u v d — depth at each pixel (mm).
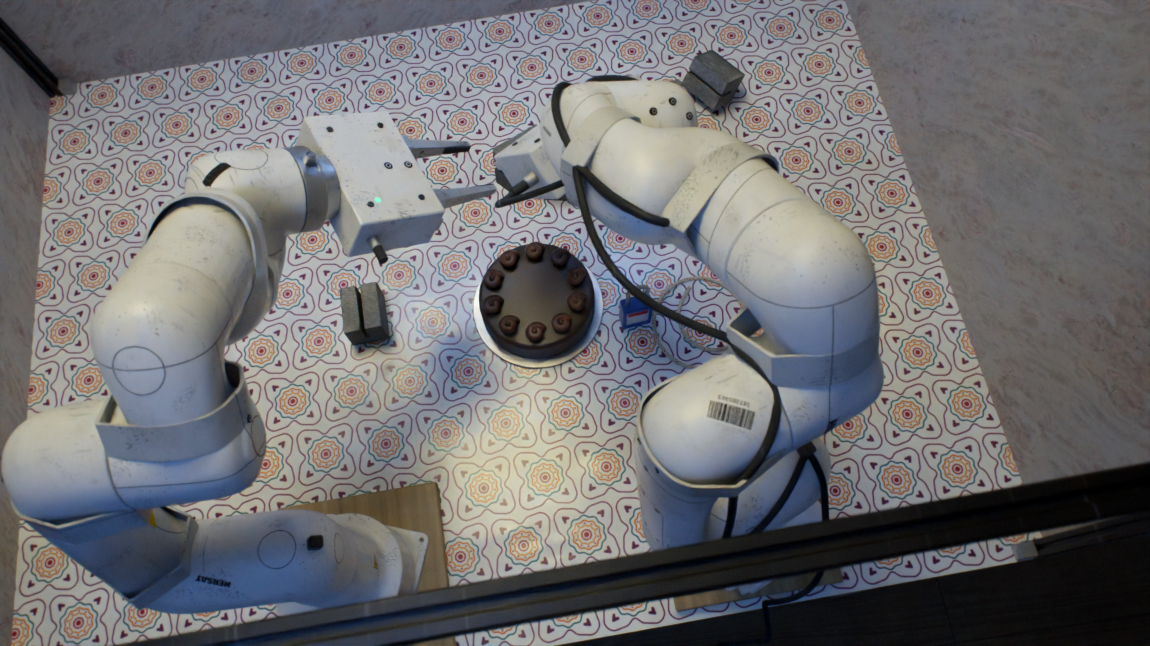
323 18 1236
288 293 1132
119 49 1224
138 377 521
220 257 592
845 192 1157
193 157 1217
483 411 1062
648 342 1087
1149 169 718
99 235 1175
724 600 956
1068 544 896
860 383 553
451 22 1287
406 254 1147
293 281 1138
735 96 1221
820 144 1186
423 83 1249
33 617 989
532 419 1056
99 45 1211
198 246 585
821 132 1194
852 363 534
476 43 1273
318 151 787
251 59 1278
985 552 977
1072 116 805
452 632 363
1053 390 911
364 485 1033
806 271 498
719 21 1271
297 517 740
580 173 596
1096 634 1687
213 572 713
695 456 544
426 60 1265
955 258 1075
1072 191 824
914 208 1144
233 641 365
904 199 1150
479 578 988
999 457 1017
